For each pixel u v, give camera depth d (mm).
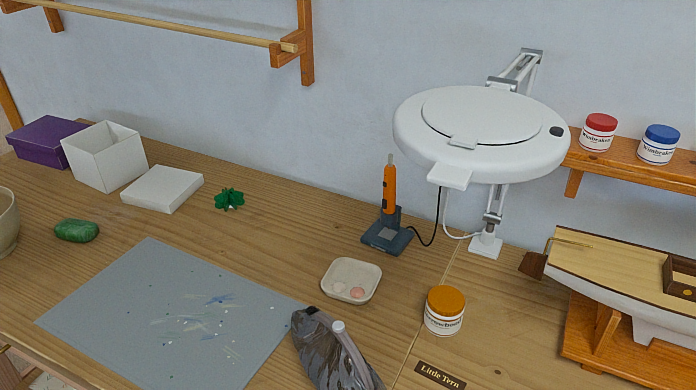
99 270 948
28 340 815
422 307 875
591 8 736
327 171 1159
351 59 968
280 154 1199
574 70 794
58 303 876
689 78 728
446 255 984
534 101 530
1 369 1356
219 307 870
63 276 935
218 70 1142
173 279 925
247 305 874
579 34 762
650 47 729
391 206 953
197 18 1087
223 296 891
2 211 1016
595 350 750
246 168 1243
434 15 848
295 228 1051
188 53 1156
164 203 1079
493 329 836
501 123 472
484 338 820
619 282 697
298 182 1193
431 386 748
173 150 1314
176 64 1193
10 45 1463
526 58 741
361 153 1083
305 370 741
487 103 508
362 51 947
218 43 1098
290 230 1046
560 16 761
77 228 1003
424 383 752
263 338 816
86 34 1283
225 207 1087
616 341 780
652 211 860
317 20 955
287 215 1088
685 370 737
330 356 679
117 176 1156
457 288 912
